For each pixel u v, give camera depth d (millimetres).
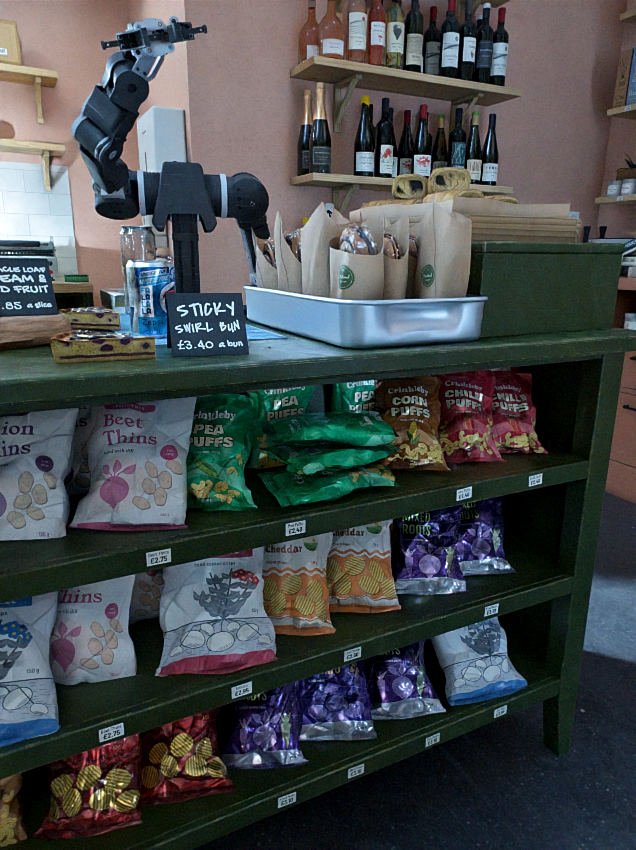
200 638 912
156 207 1437
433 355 868
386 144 2478
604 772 1287
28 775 1021
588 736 1381
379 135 2474
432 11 2582
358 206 2707
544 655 1334
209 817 947
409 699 1155
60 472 820
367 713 1107
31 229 3027
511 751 1335
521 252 985
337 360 800
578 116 3135
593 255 1059
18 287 861
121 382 682
